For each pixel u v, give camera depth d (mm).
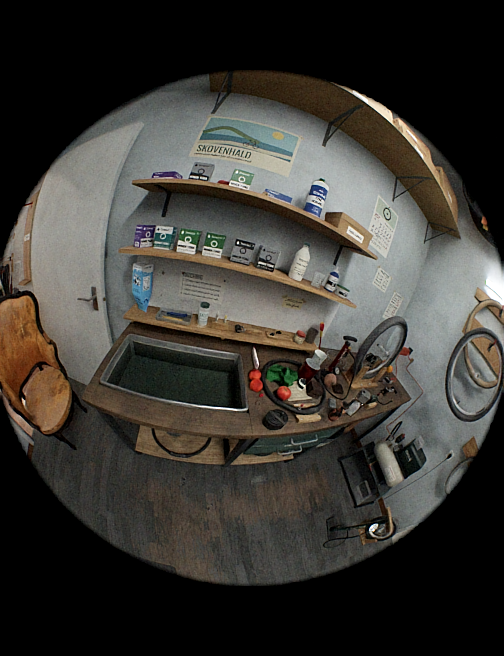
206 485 794
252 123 363
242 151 484
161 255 553
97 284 615
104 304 704
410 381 992
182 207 624
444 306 708
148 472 708
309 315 1035
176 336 838
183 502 607
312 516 620
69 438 489
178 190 523
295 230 762
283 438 633
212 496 724
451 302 624
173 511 508
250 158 514
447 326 671
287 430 555
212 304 912
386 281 982
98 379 440
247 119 342
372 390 901
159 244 588
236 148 469
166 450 803
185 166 493
